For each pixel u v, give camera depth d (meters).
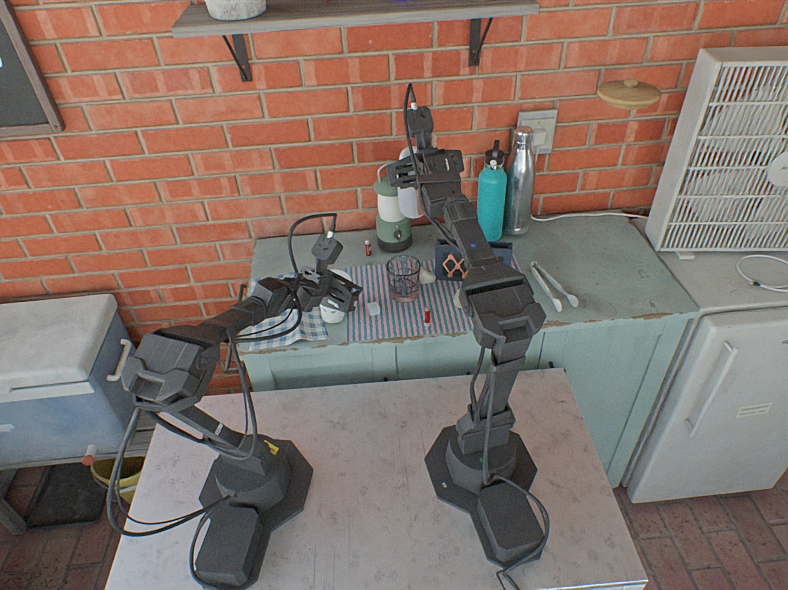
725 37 1.344
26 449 1.543
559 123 1.452
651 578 1.662
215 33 1.068
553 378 1.253
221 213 1.528
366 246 1.482
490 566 0.943
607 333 1.326
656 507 1.833
